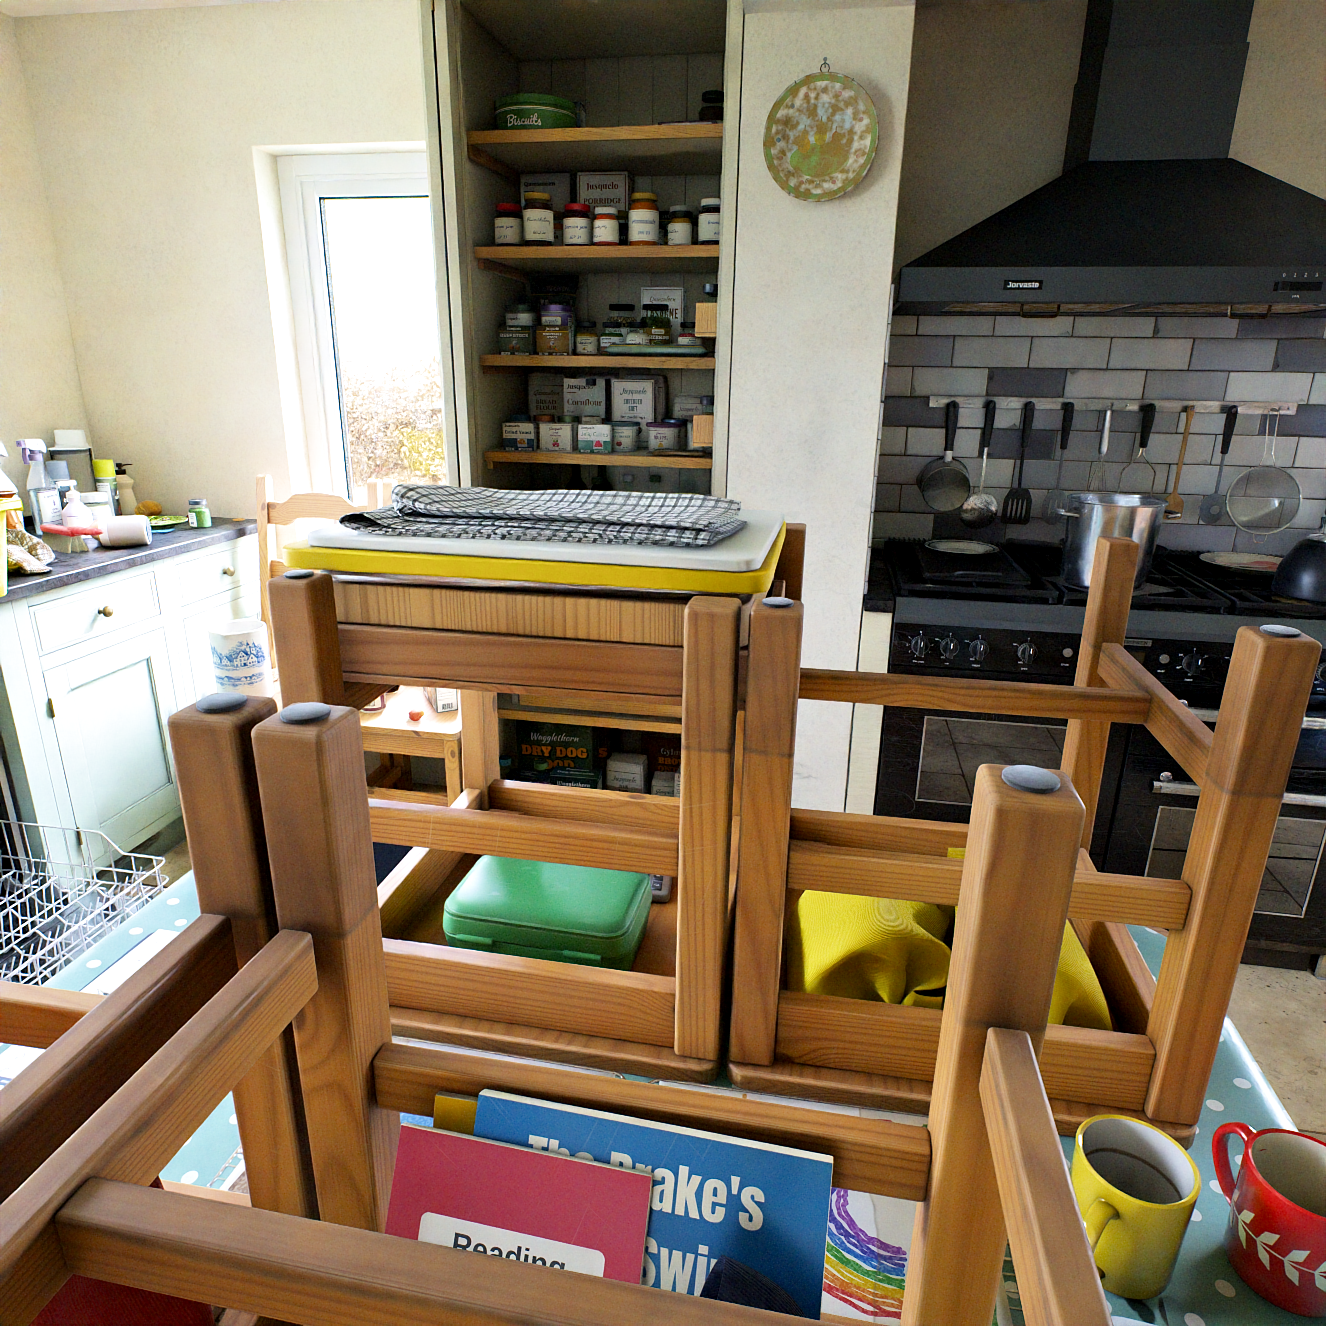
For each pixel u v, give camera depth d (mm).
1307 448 2326
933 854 1141
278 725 458
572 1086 510
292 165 2686
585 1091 507
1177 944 734
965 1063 436
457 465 1841
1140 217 1903
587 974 846
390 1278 300
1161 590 2033
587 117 2385
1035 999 418
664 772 2707
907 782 2161
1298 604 1934
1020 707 881
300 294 2803
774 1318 289
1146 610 1953
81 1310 478
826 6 1710
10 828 2126
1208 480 2391
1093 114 1979
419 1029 871
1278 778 660
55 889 2098
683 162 2236
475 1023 873
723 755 729
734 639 699
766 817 743
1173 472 2400
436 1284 298
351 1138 533
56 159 2694
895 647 2053
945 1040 459
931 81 2232
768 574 752
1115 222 1906
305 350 2857
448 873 1123
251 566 2873
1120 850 2117
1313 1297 621
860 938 844
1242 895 693
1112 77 1941
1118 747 2042
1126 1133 682
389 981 884
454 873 1131
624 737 2935
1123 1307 638
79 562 2261
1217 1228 698
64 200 2729
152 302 2779
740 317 1927
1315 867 2044
